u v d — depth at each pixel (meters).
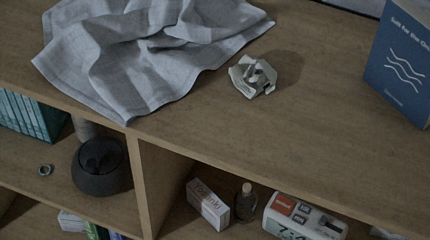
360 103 0.852
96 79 0.840
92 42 0.848
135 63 0.878
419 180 0.787
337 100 0.854
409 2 0.748
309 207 1.074
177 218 1.138
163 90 0.849
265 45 0.905
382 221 0.756
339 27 0.928
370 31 0.925
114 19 0.877
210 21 0.923
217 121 0.830
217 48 0.898
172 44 0.878
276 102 0.850
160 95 0.841
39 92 0.851
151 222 1.056
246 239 1.118
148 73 0.866
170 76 0.863
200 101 0.848
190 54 0.886
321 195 0.773
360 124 0.833
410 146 0.815
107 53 0.889
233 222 1.135
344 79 0.874
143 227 1.075
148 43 0.866
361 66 0.888
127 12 0.899
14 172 1.183
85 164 1.122
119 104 0.823
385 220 0.756
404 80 0.804
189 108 0.841
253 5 0.949
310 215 1.069
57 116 1.198
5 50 0.890
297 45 0.907
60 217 1.457
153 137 0.816
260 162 0.797
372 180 0.786
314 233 1.051
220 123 0.829
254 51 0.899
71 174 1.156
